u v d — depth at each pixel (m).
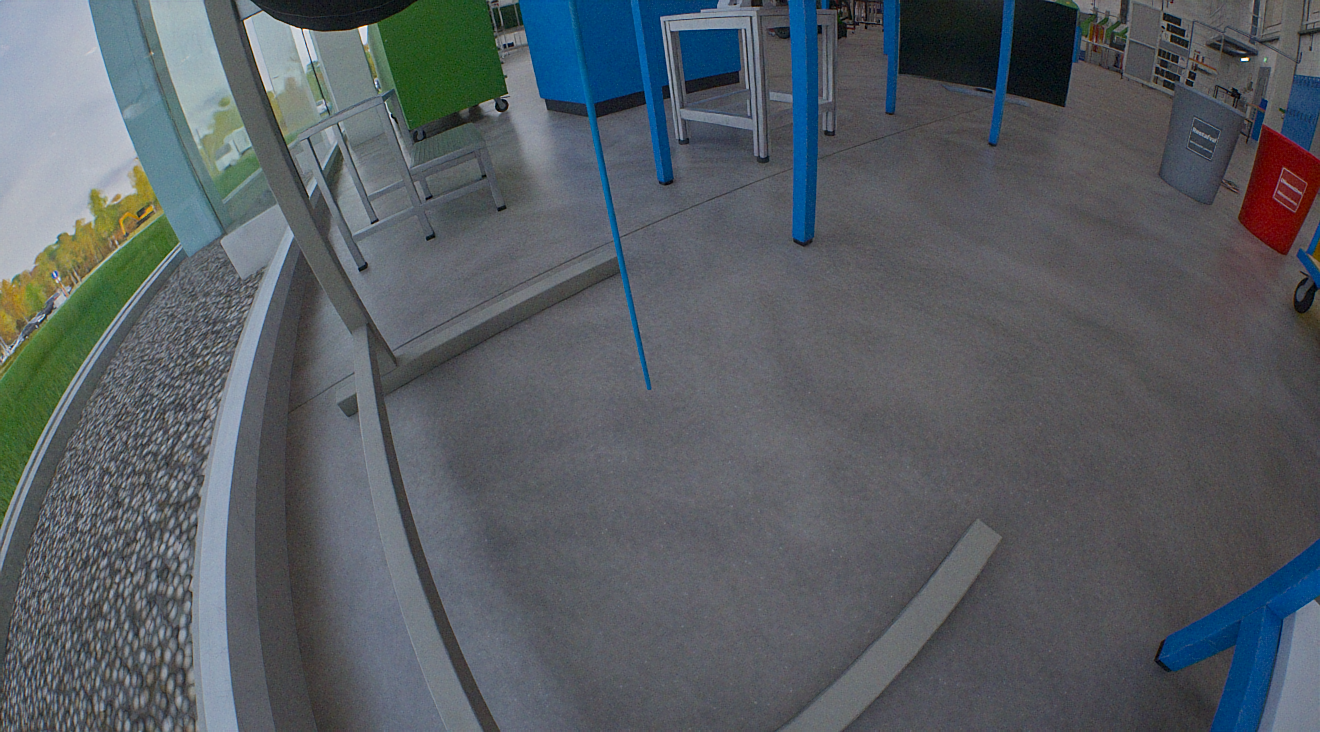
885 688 0.298
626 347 0.743
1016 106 1.982
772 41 4.742
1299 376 0.354
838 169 1.228
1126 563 0.324
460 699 0.244
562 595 0.445
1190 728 0.137
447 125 2.891
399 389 0.734
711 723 0.328
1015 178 1.139
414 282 1.032
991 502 0.444
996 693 0.283
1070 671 0.267
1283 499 0.238
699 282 0.857
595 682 0.369
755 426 0.592
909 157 1.286
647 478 0.553
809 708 0.298
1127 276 0.717
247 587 0.351
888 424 0.561
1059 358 0.586
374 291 1.039
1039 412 0.521
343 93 3.211
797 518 0.484
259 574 0.390
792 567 0.441
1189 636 0.190
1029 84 2.014
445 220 1.319
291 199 0.479
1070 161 1.279
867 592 0.403
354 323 0.630
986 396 0.563
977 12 1.885
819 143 1.425
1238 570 0.228
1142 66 5.429
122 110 1.478
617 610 0.428
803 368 0.659
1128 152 1.442
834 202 1.061
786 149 1.395
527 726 0.333
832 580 0.422
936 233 0.910
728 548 0.470
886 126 1.567
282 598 0.408
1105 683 0.238
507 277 0.971
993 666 0.305
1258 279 0.616
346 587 0.449
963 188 1.088
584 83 0.304
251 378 0.622
